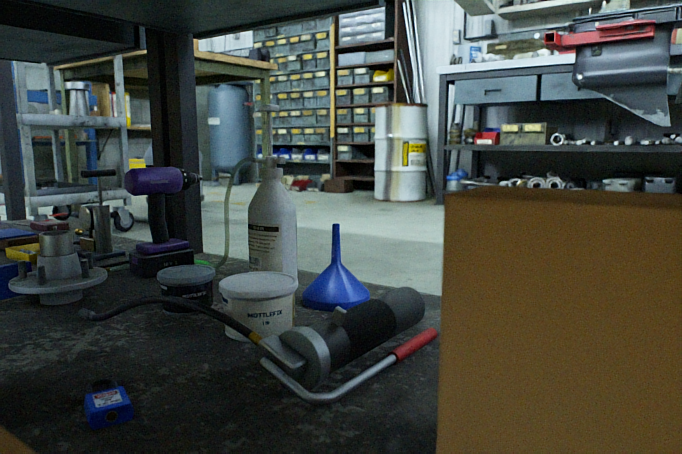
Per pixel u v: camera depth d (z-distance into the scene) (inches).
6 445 12.54
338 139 171.52
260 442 18.91
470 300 14.75
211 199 149.06
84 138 162.20
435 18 158.03
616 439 13.09
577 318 13.17
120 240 57.94
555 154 142.97
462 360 15.13
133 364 25.57
